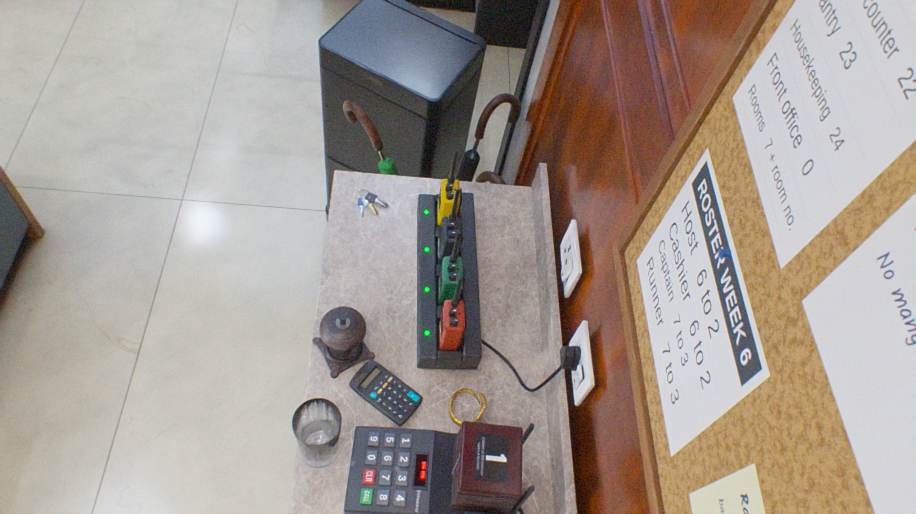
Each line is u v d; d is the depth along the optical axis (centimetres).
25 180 238.5
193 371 209.4
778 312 55.6
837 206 49.2
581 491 110.4
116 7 290.1
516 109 177.5
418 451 110.6
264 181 251.4
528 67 172.7
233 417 203.4
